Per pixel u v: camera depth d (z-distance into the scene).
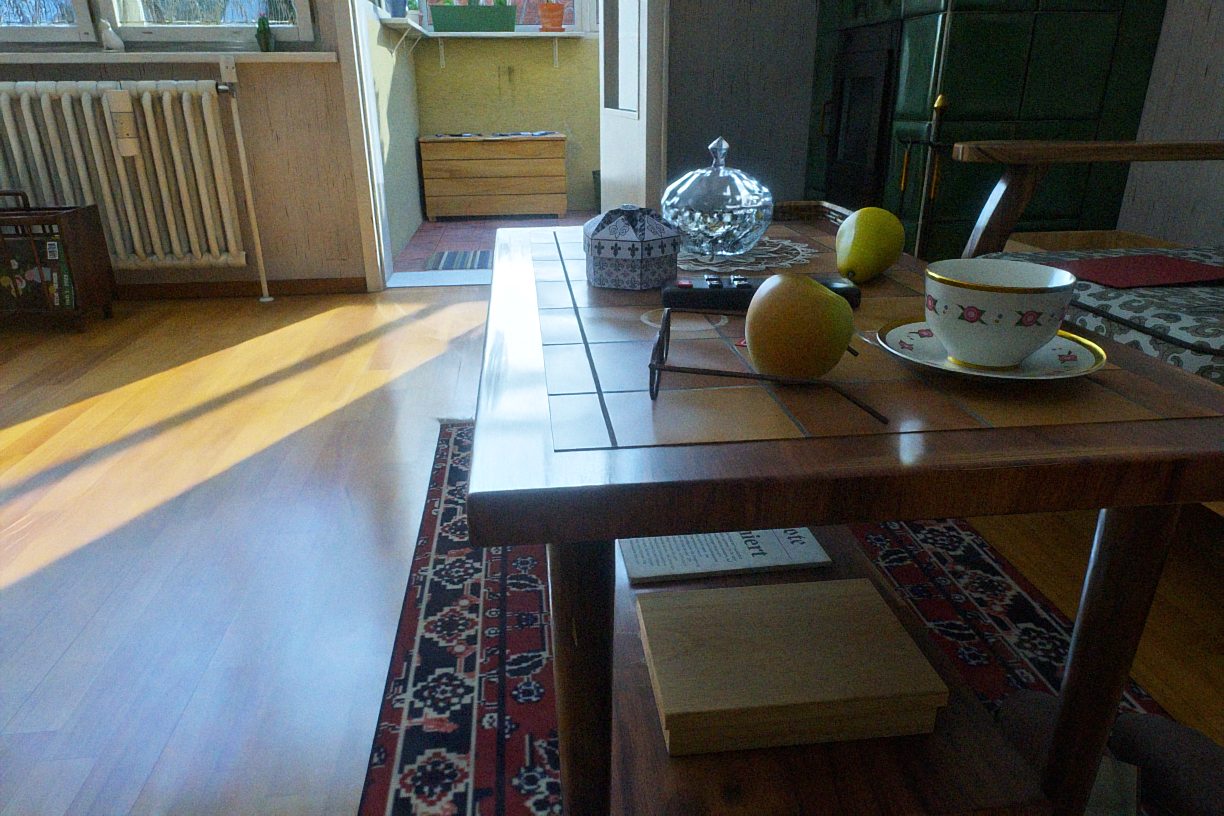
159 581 1.209
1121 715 0.890
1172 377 0.530
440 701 0.959
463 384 2.007
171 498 1.455
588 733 0.511
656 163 2.020
